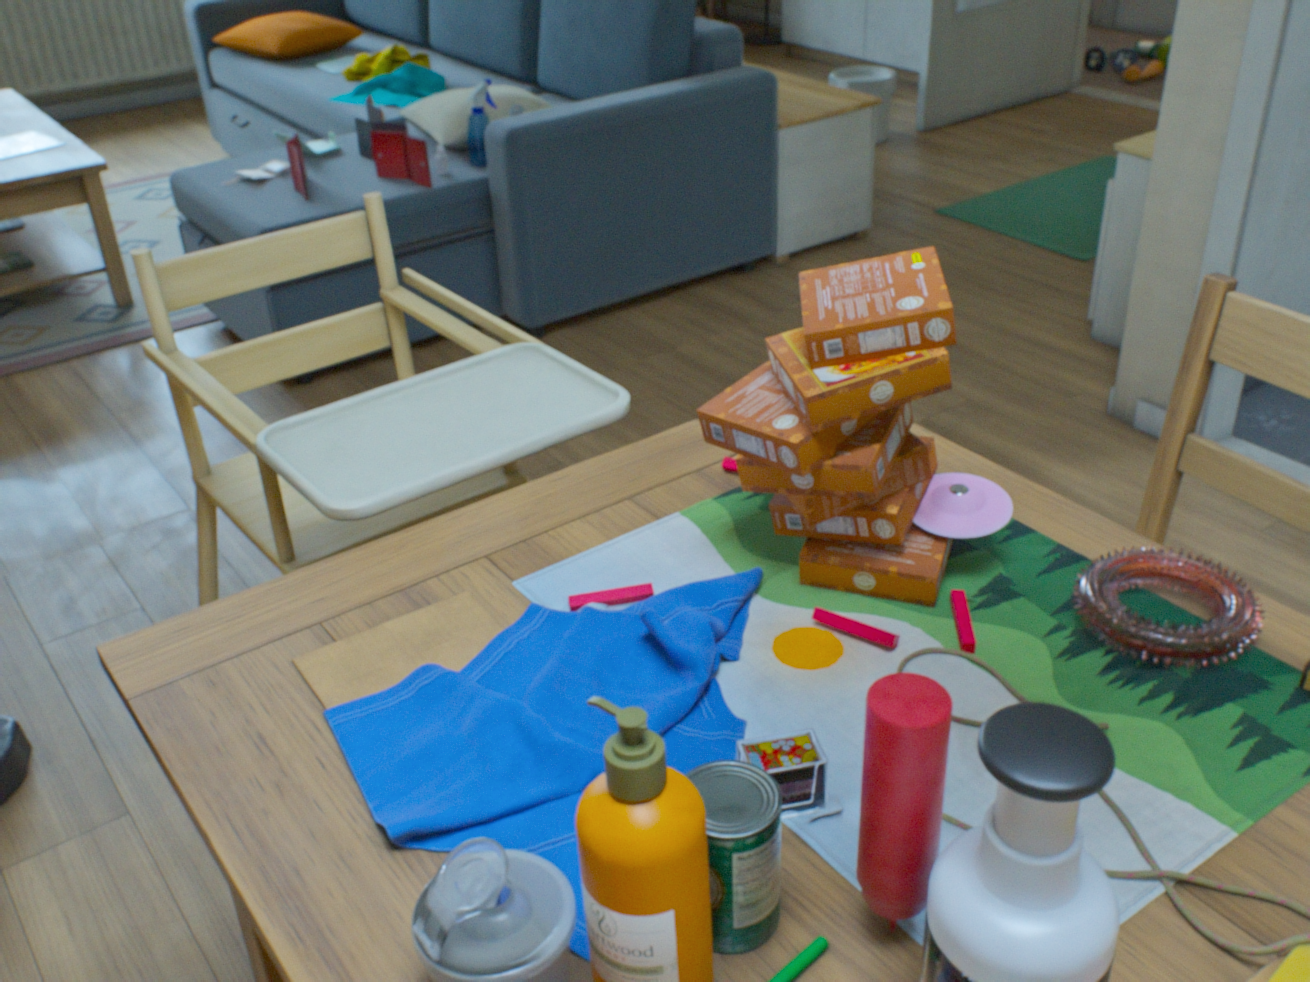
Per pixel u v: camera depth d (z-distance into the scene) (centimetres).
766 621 121.7
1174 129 274.0
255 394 338.6
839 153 399.7
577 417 154.3
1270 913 91.1
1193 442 162.0
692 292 387.3
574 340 360.6
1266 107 256.3
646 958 80.0
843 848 97.2
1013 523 134.6
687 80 362.8
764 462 118.6
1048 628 119.2
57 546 278.6
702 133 360.7
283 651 120.7
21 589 265.1
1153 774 102.8
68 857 201.6
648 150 352.2
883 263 122.2
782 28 637.0
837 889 94.1
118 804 211.0
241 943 185.9
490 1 426.6
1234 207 267.4
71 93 583.0
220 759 108.4
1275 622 119.0
